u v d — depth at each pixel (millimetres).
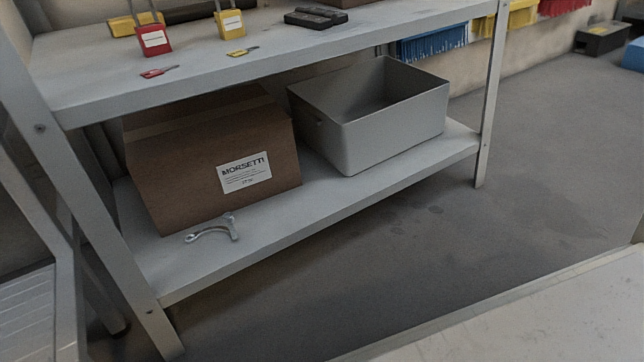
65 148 473
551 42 1809
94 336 764
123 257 576
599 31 1839
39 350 495
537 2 1498
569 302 430
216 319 783
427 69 1416
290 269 881
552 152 1218
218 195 784
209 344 739
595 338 395
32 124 444
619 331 400
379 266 876
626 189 1056
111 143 916
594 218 970
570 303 429
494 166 1171
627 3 2068
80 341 512
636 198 1024
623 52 1897
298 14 712
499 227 960
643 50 1651
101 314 716
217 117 800
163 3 855
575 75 1698
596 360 377
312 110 902
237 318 783
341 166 894
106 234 547
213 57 582
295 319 775
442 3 795
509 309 427
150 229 785
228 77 554
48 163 469
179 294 667
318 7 816
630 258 477
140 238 765
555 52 1867
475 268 859
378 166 932
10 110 427
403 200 1061
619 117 1379
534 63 1803
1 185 828
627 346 387
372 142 889
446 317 546
